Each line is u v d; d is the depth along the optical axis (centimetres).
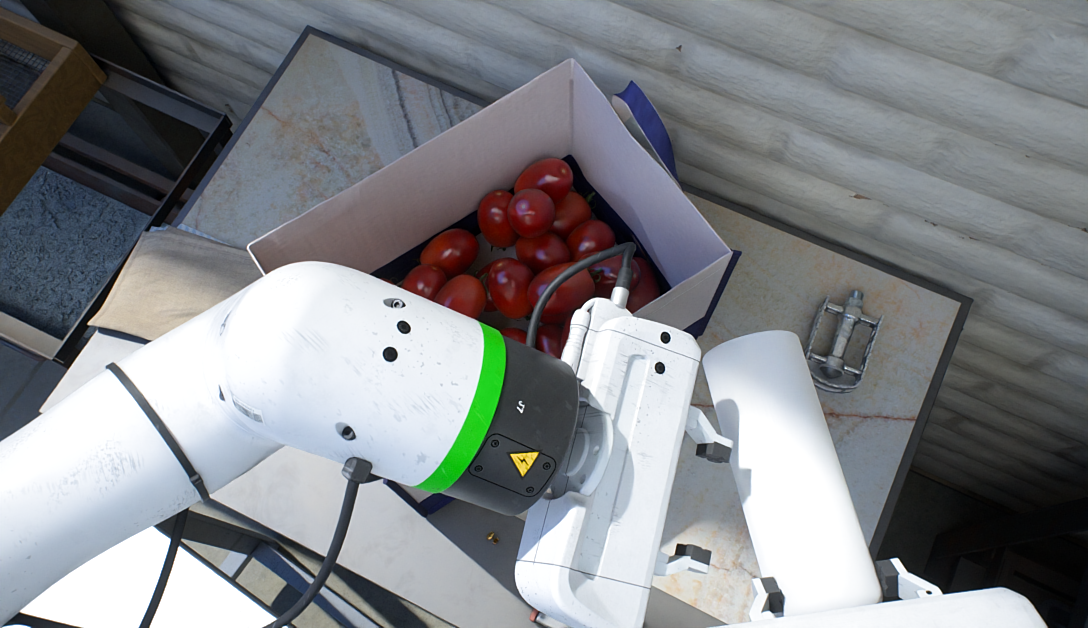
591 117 99.0
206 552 179.7
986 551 165.3
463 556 102.1
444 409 48.7
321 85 122.9
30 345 130.6
